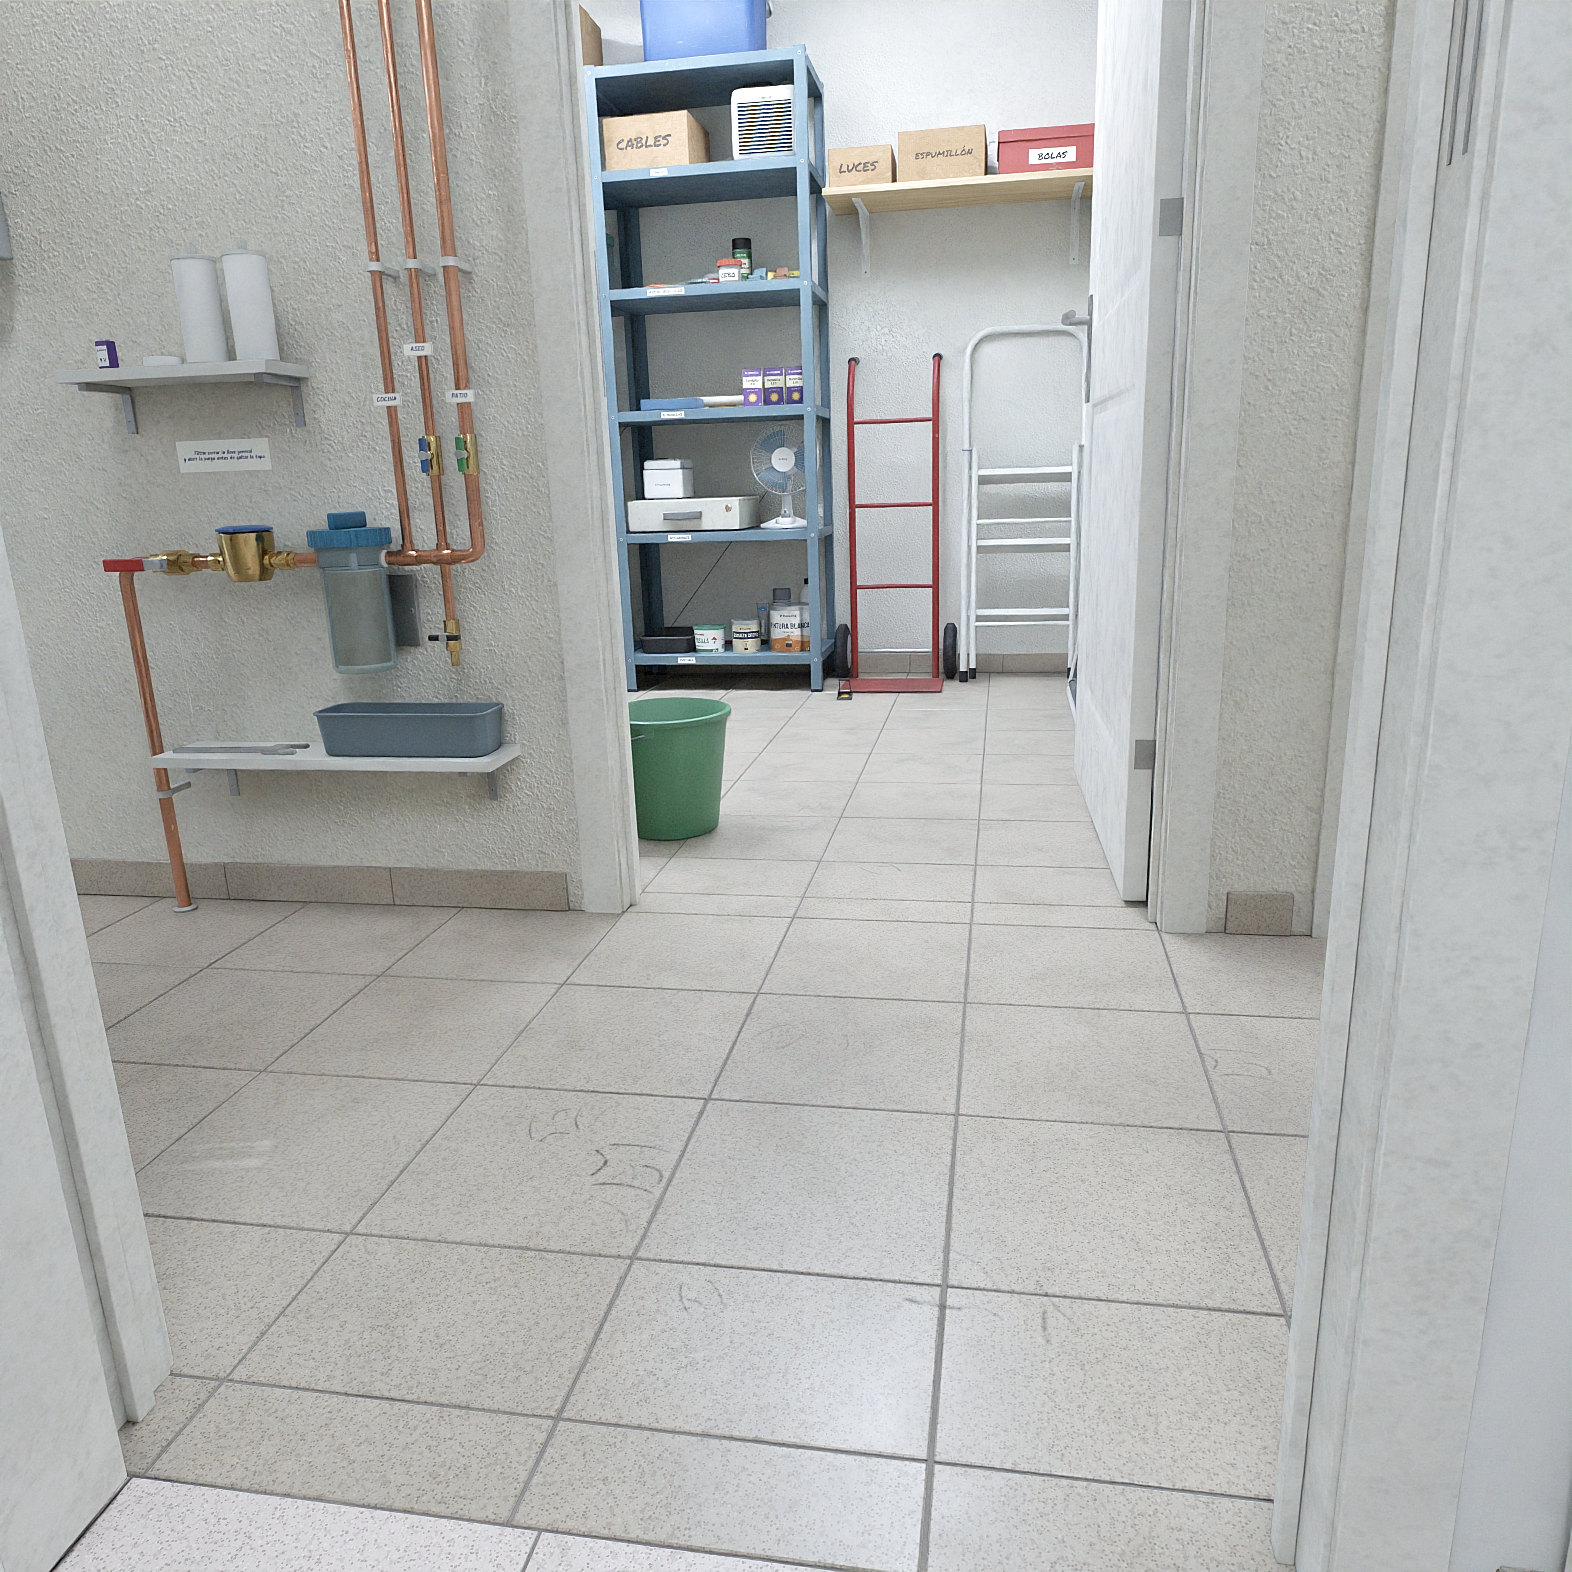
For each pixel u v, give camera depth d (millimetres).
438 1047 1564
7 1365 772
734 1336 1020
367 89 1744
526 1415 944
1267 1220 1152
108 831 2175
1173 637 1764
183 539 1991
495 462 1861
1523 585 554
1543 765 574
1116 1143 1291
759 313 4107
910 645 4326
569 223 1743
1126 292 2019
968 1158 1272
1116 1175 1233
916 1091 1413
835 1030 1574
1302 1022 1553
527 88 1695
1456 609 562
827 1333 1020
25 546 2047
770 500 4274
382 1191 1248
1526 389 533
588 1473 884
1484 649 565
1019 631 4244
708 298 3825
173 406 1930
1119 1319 1025
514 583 1910
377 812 2066
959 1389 953
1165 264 1719
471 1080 1474
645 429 4268
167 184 1834
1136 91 1881
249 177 1809
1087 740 2541
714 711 2532
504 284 1785
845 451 4181
